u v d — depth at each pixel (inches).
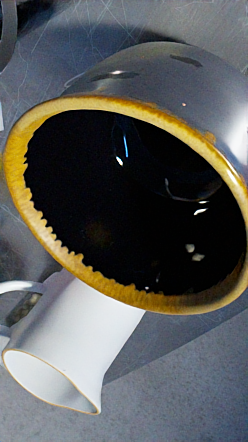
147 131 10.56
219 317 12.77
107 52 10.89
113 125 10.65
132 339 15.07
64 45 11.34
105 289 8.77
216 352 26.28
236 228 8.91
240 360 26.39
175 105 7.14
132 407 21.87
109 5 10.41
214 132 7.01
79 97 7.02
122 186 10.65
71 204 9.69
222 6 9.31
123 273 9.04
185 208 10.31
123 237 9.78
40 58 11.82
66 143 9.83
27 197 8.88
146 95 7.22
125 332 10.96
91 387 9.54
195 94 7.49
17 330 10.42
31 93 12.41
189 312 7.84
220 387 24.52
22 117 7.65
